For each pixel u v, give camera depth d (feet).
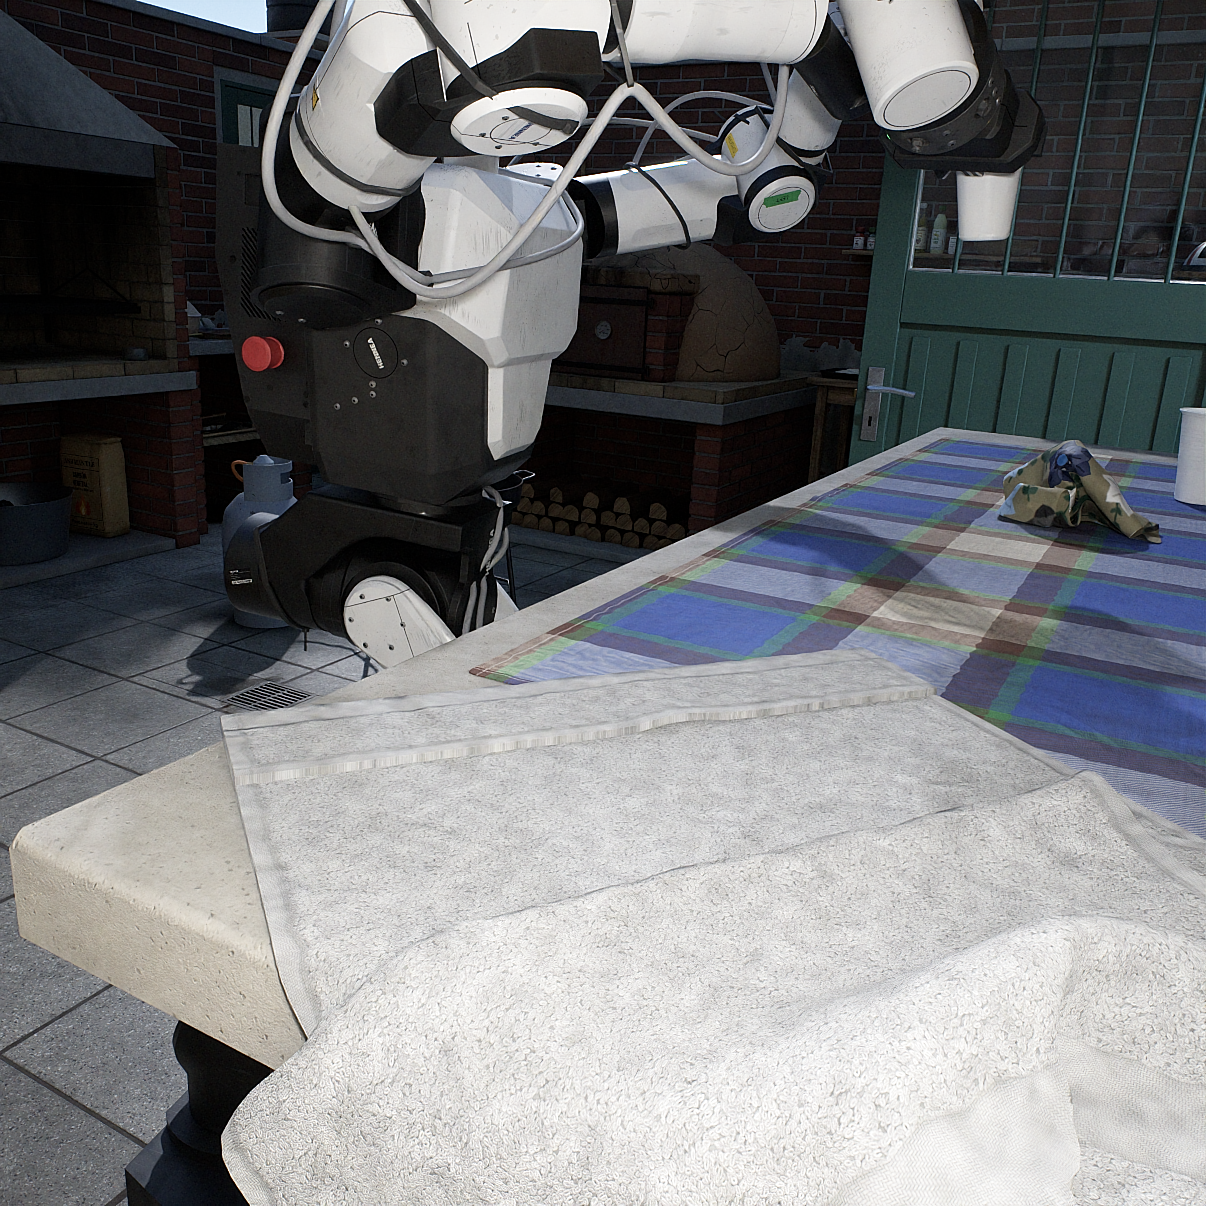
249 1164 1.045
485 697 1.748
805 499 3.621
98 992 6.283
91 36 15.775
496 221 3.003
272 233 2.604
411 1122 0.973
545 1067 0.945
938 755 1.646
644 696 1.777
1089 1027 1.006
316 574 3.707
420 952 1.049
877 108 2.195
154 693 10.548
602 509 16.920
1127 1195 0.857
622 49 1.876
